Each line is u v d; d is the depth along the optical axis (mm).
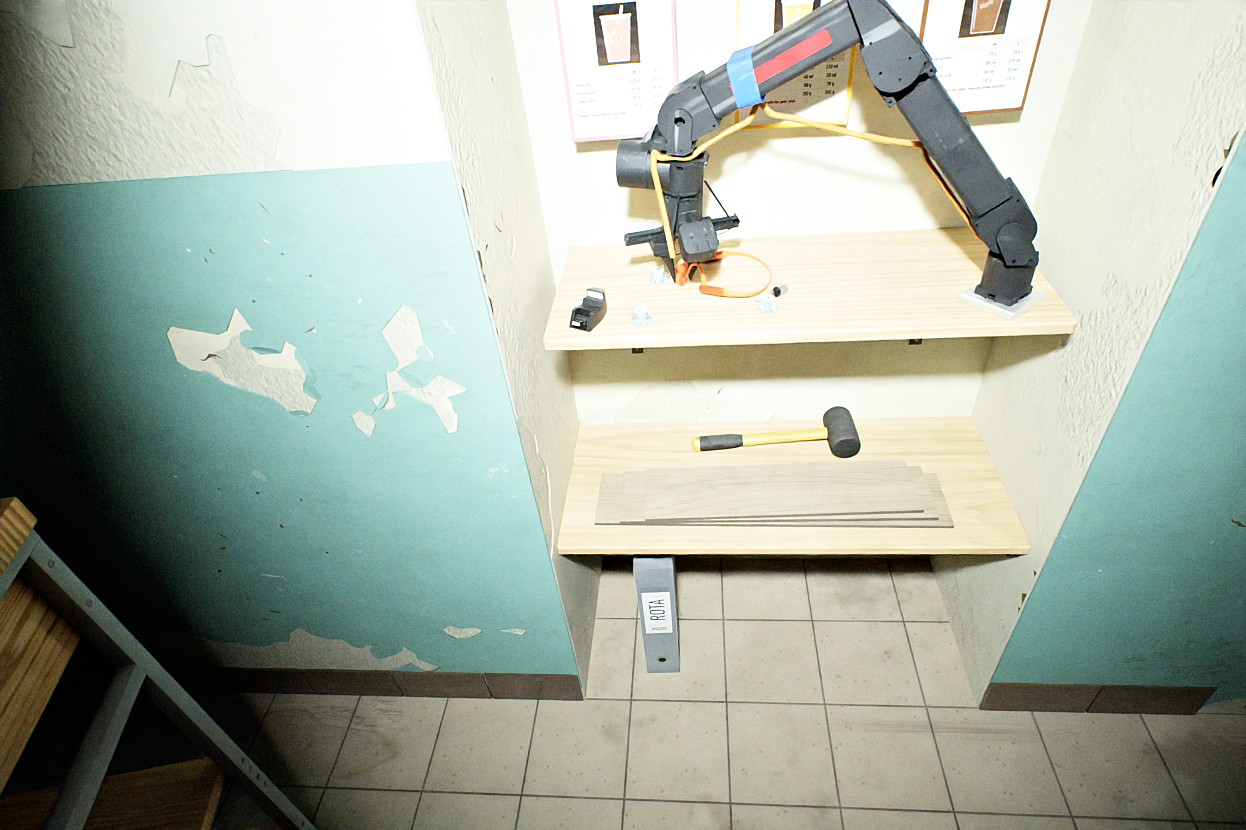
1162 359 858
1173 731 1342
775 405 1427
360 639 1405
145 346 958
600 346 1003
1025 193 1115
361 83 715
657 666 1510
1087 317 974
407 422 1014
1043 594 1163
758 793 1322
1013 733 1365
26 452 1115
